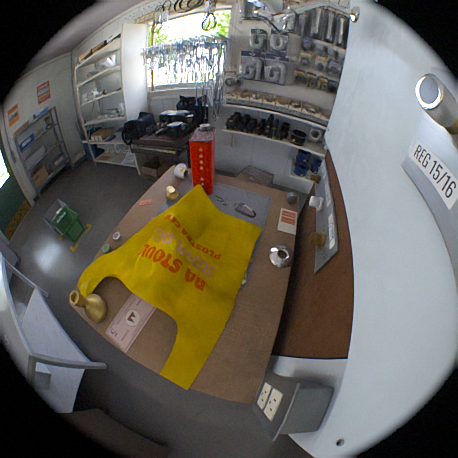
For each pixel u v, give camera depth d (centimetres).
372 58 9.1
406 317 5.1
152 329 27.0
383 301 7.9
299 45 80.0
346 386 6.2
